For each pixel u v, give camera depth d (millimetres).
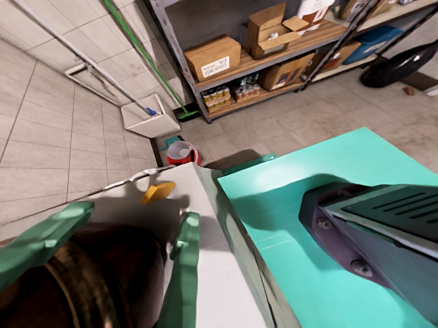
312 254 229
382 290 197
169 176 218
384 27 911
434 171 768
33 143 418
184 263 71
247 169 313
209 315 141
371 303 194
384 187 197
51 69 639
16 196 329
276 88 1073
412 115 914
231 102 1147
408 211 129
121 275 90
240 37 755
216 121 1249
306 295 211
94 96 826
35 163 396
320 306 203
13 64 493
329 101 1088
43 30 520
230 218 325
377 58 1048
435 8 766
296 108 1126
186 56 653
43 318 57
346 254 190
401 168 252
